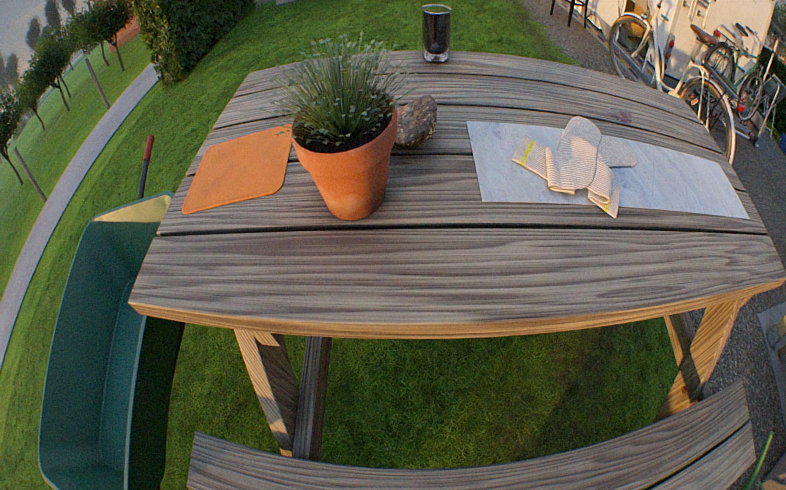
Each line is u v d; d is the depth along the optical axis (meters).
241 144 0.599
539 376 1.030
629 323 1.091
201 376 1.070
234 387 1.052
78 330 0.611
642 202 0.458
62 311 0.557
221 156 0.584
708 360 0.497
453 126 0.582
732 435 0.398
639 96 0.701
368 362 1.107
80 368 0.586
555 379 1.015
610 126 0.594
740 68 1.772
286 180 0.523
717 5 1.455
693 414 0.474
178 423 0.952
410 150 0.546
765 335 0.849
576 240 0.421
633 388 0.940
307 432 0.605
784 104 2.301
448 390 1.036
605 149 0.535
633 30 3.185
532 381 1.023
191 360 1.107
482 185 0.488
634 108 0.654
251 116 0.666
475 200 0.473
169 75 2.858
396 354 1.119
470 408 0.995
